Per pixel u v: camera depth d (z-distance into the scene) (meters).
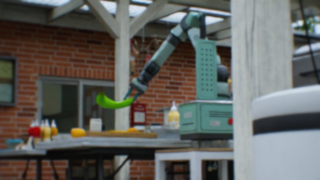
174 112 3.943
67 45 7.668
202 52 2.928
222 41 8.451
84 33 7.813
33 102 7.353
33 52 7.424
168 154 2.965
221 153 2.793
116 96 5.239
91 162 7.226
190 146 3.220
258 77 1.246
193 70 8.630
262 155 0.782
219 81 3.023
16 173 7.146
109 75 7.927
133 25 5.335
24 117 7.276
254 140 0.819
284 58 1.285
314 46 2.058
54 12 6.864
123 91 5.206
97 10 5.168
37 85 7.406
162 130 3.264
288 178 0.727
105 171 5.953
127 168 5.142
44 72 7.469
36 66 7.425
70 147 3.059
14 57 7.219
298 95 0.723
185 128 2.981
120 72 5.212
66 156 5.034
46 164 7.348
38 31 7.489
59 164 7.433
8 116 7.177
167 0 5.551
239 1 1.317
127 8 5.321
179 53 8.539
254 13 1.269
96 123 3.022
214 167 7.230
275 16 1.285
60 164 7.440
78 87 7.782
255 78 1.253
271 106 0.764
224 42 8.468
